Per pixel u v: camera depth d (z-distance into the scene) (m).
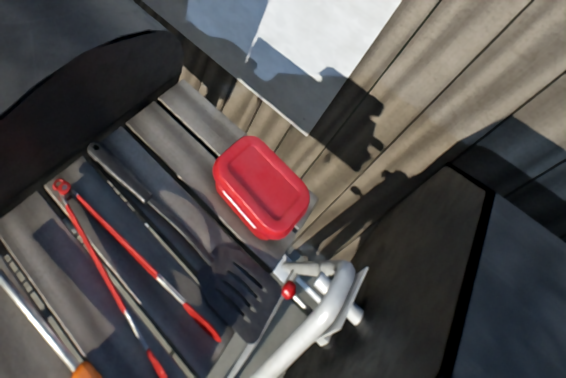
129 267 0.505
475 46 0.679
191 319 0.481
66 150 0.561
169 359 0.450
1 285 0.447
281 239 0.571
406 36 0.751
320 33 0.868
